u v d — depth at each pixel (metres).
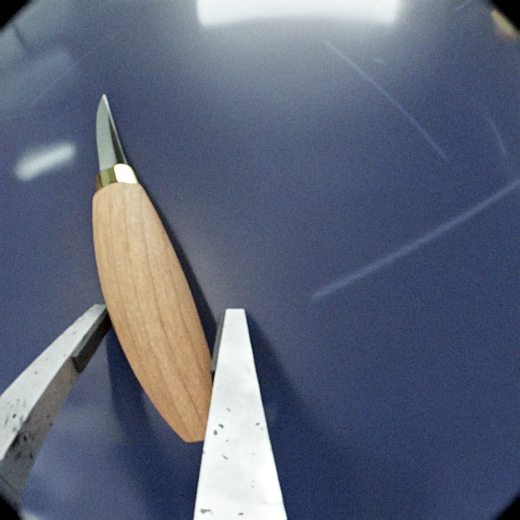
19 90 0.162
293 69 0.156
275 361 0.115
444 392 0.110
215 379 0.076
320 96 0.150
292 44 0.164
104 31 0.177
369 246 0.127
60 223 0.129
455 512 0.091
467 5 0.224
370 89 0.153
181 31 0.170
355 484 0.100
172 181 0.135
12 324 0.115
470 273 0.124
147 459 0.102
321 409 0.109
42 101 0.155
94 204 0.115
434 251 0.127
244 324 0.102
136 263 0.099
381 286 0.123
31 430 0.054
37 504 0.088
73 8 0.202
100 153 0.133
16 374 0.109
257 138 0.141
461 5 0.220
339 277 0.123
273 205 0.132
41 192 0.135
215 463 0.052
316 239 0.128
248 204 0.132
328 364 0.114
